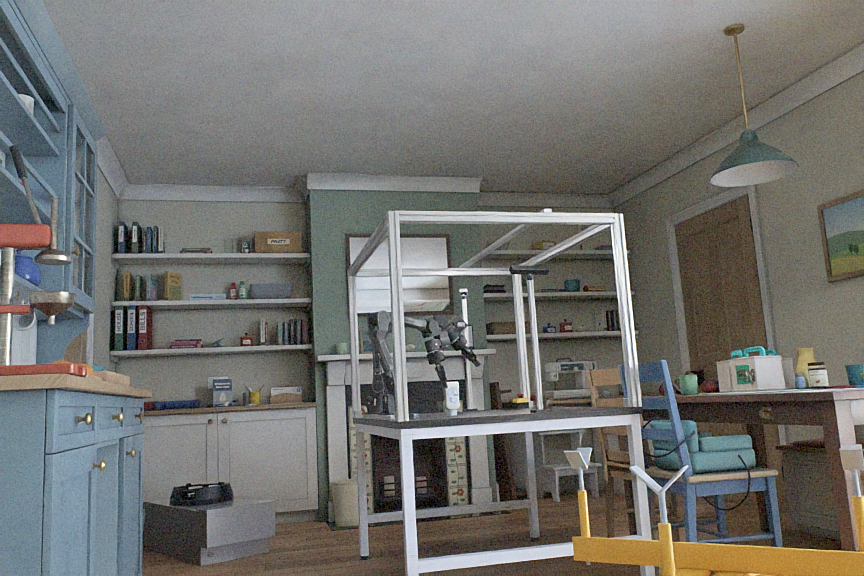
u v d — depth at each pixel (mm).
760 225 4459
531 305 2832
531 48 3481
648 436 2934
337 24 3164
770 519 2748
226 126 4234
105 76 3529
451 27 3243
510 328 5591
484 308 5398
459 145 4765
